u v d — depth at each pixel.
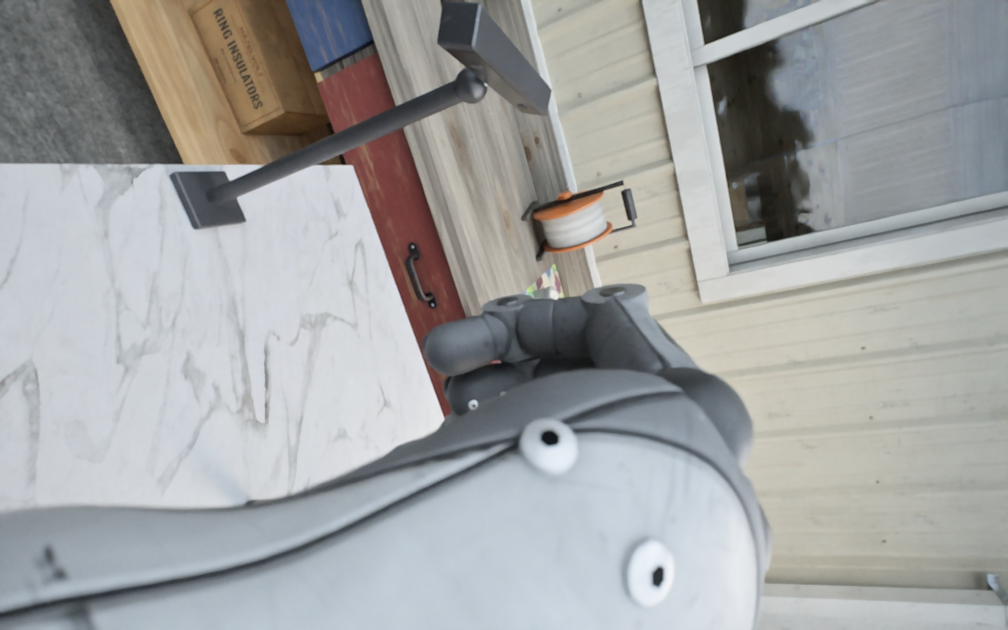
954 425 1.245
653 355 0.071
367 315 0.702
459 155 0.885
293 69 1.160
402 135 0.827
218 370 0.470
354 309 0.678
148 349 0.414
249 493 0.476
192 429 0.436
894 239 1.150
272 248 0.562
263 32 1.090
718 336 1.379
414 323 0.954
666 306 1.399
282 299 0.561
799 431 1.391
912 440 1.308
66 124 1.009
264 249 0.550
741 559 0.053
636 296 0.104
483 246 0.909
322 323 0.614
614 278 1.420
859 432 1.328
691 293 1.361
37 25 0.994
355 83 0.822
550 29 1.233
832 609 1.444
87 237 0.387
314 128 1.330
